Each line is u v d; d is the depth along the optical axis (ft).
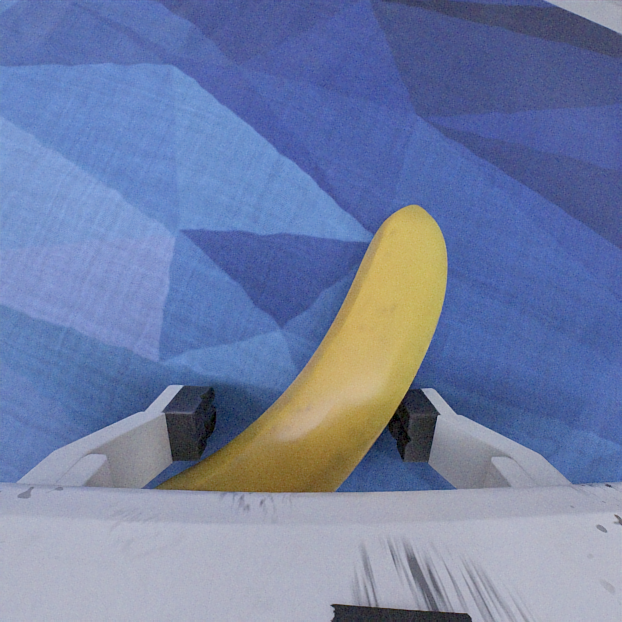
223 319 0.325
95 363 0.316
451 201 0.348
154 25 0.363
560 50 0.377
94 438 0.195
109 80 0.353
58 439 0.306
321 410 0.223
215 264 0.331
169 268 0.329
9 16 0.360
